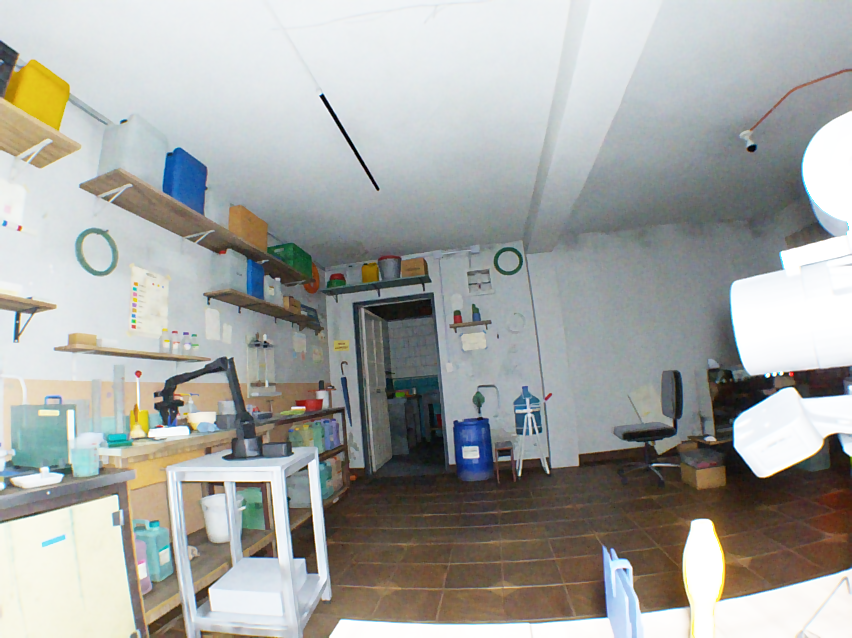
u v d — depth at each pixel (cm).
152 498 190.7
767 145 244.9
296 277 358.7
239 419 155.5
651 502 248.0
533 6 144.8
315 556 221.9
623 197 342.9
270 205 313.7
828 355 16.1
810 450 17.2
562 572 174.4
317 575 167.0
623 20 128.4
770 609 27.9
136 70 154.2
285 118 209.7
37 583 76.3
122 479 109.6
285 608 124.7
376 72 182.1
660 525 206.9
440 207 348.6
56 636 76.2
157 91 170.8
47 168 146.6
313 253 437.9
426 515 289.2
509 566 189.8
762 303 18.6
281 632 123.4
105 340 164.2
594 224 409.1
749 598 30.7
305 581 160.9
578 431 405.7
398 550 225.8
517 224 399.7
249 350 306.5
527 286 438.7
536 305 421.1
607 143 254.1
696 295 397.7
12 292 119.6
